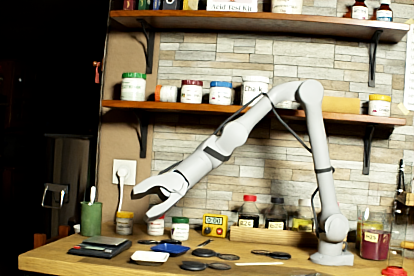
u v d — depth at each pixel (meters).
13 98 5.084
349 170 1.795
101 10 3.296
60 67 6.338
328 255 1.427
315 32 1.722
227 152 1.380
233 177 1.840
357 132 1.785
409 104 1.751
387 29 1.566
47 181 2.265
